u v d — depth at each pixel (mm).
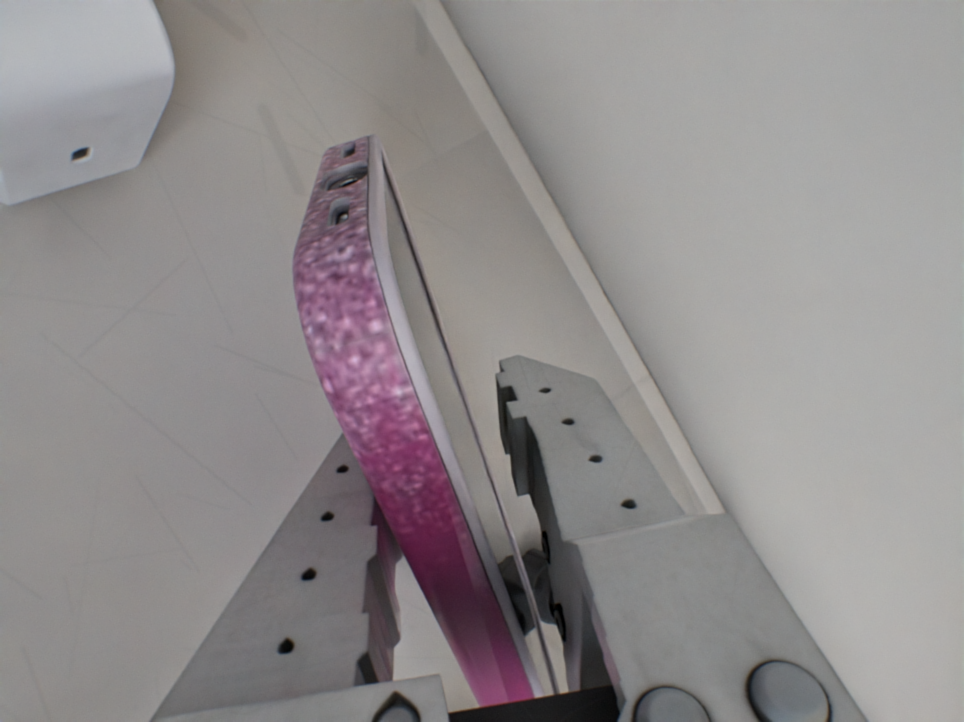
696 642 54
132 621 150
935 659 293
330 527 84
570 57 195
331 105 177
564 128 216
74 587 143
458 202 203
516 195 217
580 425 96
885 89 146
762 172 180
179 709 63
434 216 198
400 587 194
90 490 145
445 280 201
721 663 52
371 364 62
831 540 281
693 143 188
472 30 212
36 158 104
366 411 64
